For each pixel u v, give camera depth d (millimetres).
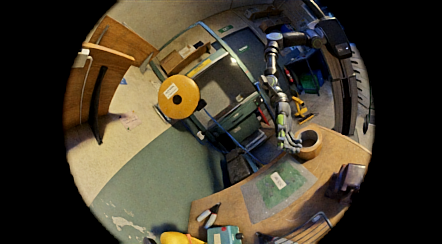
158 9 443
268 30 1227
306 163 180
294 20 972
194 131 1005
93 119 111
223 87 1638
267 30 1247
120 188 126
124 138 258
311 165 161
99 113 154
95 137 118
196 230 176
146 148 347
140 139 342
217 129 1206
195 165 609
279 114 226
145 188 214
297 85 1629
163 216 177
